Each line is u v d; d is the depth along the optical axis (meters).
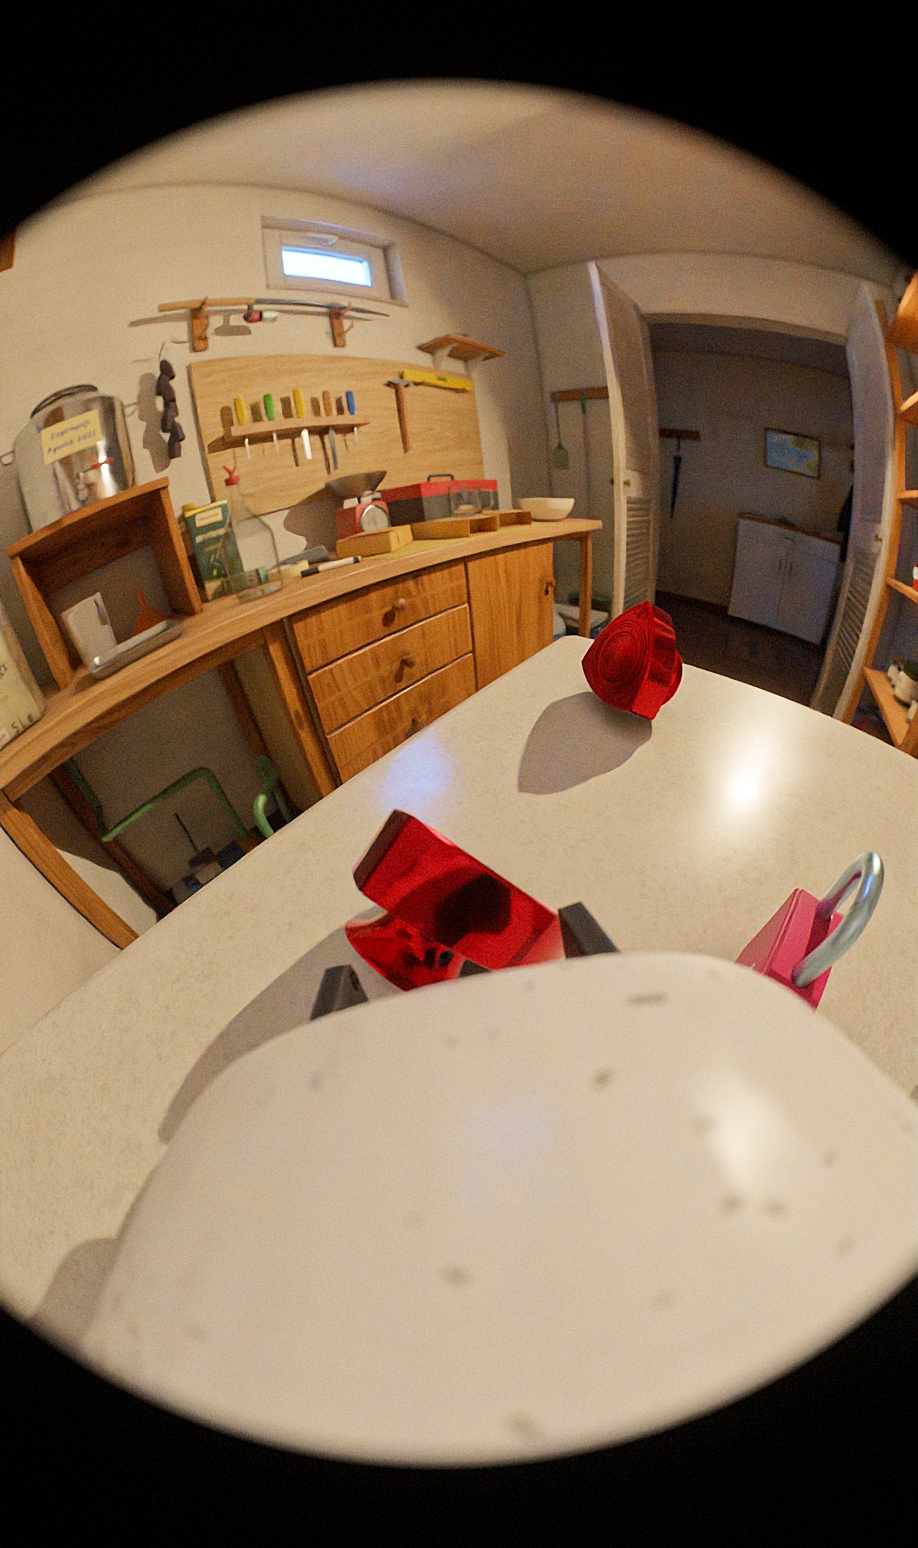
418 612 0.855
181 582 0.643
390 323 0.802
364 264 0.614
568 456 1.657
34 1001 0.233
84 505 0.398
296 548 1.047
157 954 0.110
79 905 0.488
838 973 0.070
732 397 1.587
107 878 0.756
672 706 0.192
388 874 0.067
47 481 0.322
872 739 0.145
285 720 0.921
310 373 0.754
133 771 0.912
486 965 0.071
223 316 0.473
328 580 0.638
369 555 0.820
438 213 0.441
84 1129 0.053
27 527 0.364
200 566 0.738
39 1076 0.062
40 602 0.457
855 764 0.134
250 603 0.611
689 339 1.324
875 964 0.065
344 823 0.154
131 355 0.386
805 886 0.097
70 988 0.325
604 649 0.188
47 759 0.403
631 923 0.105
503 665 1.189
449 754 0.181
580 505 1.806
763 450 1.719
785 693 1.714
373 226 0.449
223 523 0.736
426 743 0.191
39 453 0.279
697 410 1.874
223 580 0.765
